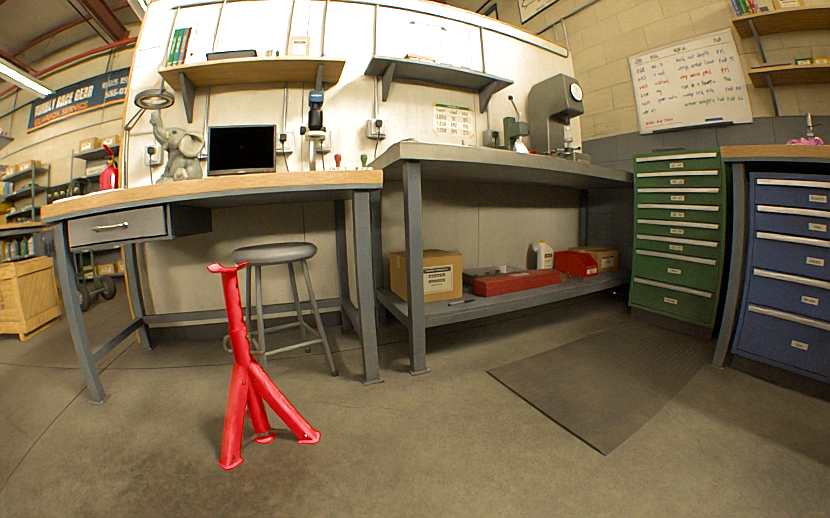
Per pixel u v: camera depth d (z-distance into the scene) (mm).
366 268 1042
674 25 1227
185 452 604
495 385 1051
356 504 544
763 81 773
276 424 813
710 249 1073
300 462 664
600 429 718
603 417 769
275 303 1560
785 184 557
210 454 625
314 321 1655
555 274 1610
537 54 2012
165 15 1021
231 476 566
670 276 1301
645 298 1456
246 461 632
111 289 2025
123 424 621
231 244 1432
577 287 1542
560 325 1585
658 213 1342
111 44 2343
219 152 1184
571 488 541
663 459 540
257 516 464
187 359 1166
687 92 1319
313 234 1598
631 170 1882
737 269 800
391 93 1648
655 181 1332
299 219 1558
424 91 1721
